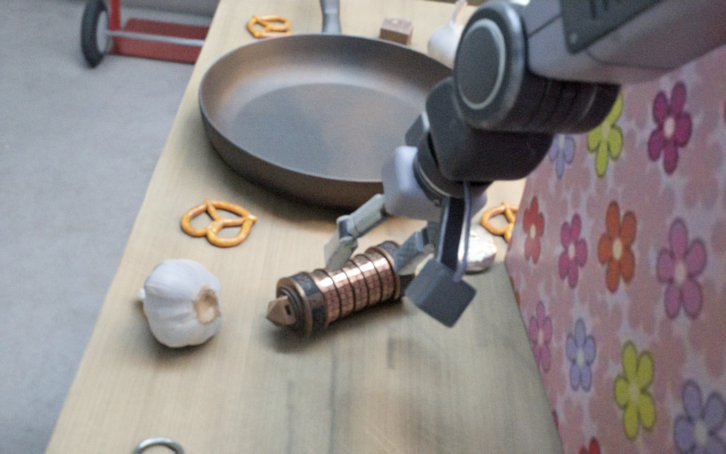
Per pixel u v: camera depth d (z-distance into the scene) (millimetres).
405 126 835
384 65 889
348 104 856
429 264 429
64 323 1814
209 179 737
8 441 1570
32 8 2939
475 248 680
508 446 547
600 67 338
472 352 609
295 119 823
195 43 2651
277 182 695
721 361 372
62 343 1770
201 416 538
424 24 1034
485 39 384
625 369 465
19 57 2668
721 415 370
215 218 688
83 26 2544
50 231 2041
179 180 731
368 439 539
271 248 674
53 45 2752
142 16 2986
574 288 542
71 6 2985
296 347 594
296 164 763
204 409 543
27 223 2054
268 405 551
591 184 522
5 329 1782
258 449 524
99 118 2448
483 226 723
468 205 428
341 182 679
